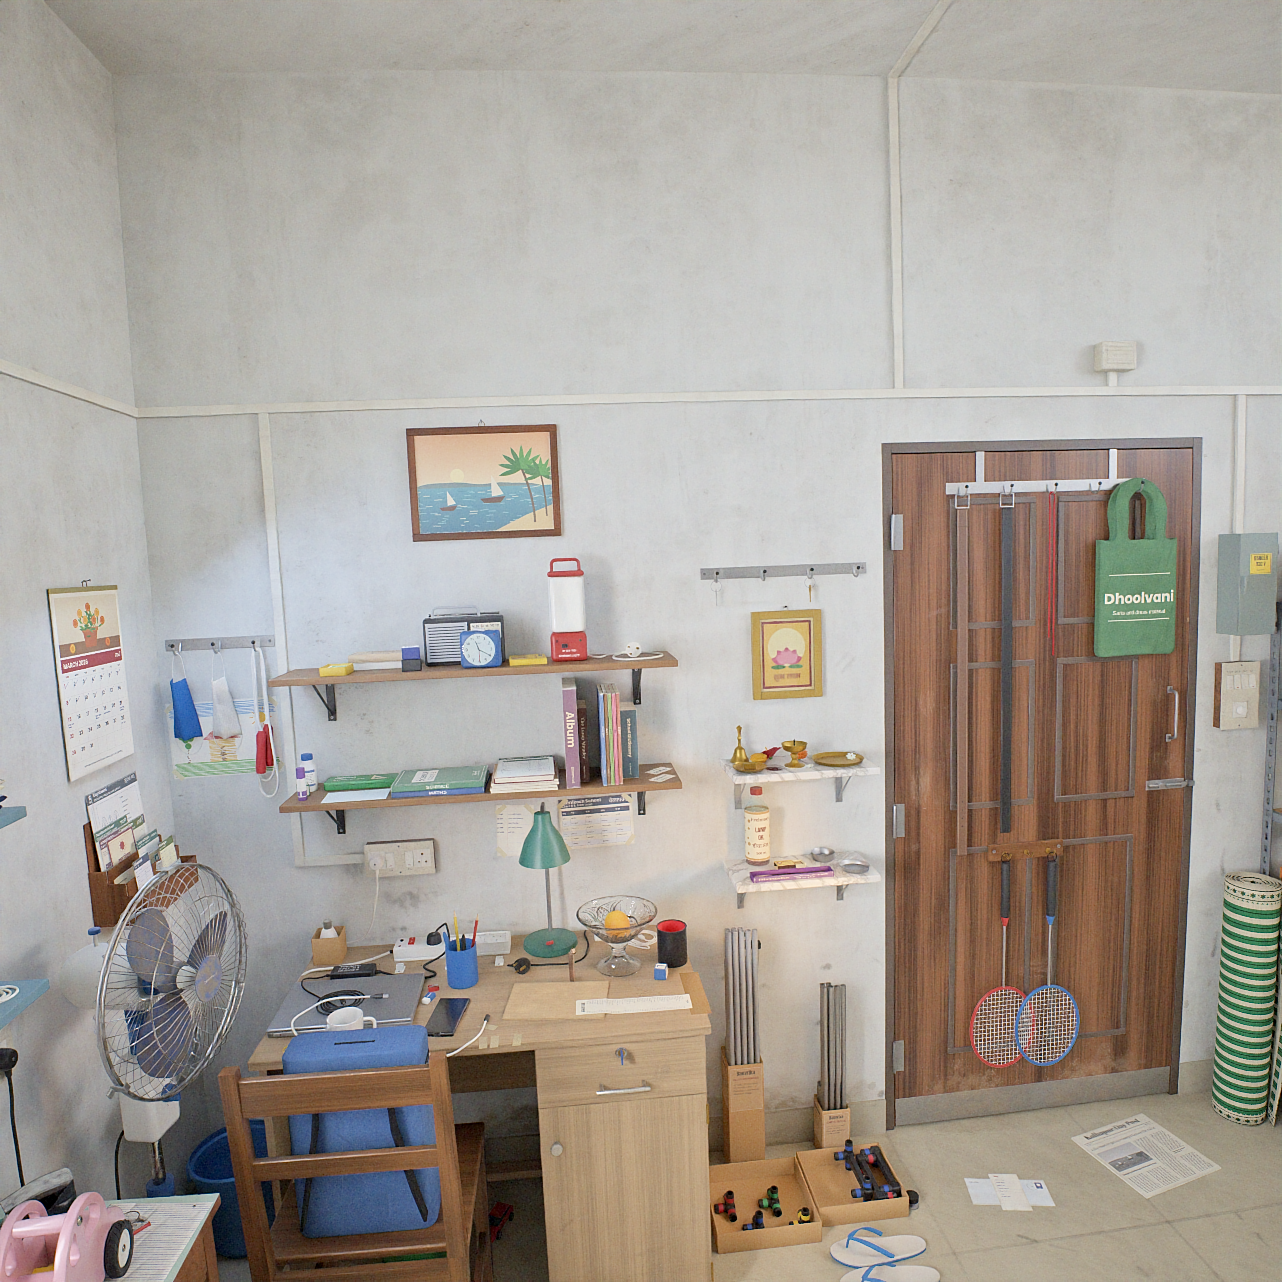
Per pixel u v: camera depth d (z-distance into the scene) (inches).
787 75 88.35
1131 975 102.65
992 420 94.10
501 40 80.60
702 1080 75.20
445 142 85.86
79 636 73.21
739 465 91.96
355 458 88.13
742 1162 94.14
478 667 84.19
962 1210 88.33
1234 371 96.24
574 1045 73.17
